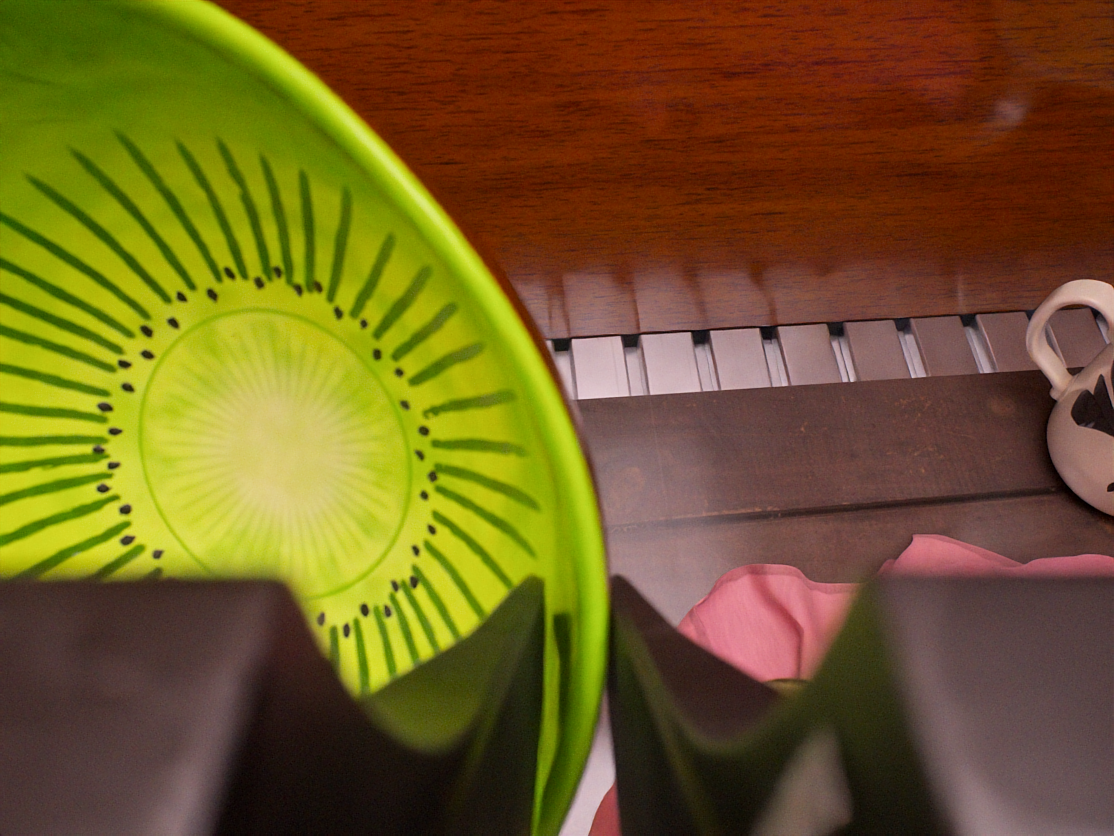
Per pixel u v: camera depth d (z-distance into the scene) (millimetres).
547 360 112
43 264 175
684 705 76
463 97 348
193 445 195
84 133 154
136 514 197
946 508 453
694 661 90
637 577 432
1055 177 418
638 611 112
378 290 166
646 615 110
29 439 189
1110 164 414
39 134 153
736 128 374
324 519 192
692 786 62
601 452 462
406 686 83
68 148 156
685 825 62
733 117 369
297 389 188
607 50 335
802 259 455
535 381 108
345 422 186
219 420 193
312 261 170
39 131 152
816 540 443
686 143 379
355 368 180
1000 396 484
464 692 81
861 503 453
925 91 366
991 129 388
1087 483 432
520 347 107
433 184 115
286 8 308
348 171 142
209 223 170
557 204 404
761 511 449
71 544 194
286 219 165
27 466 190
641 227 423
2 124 149
